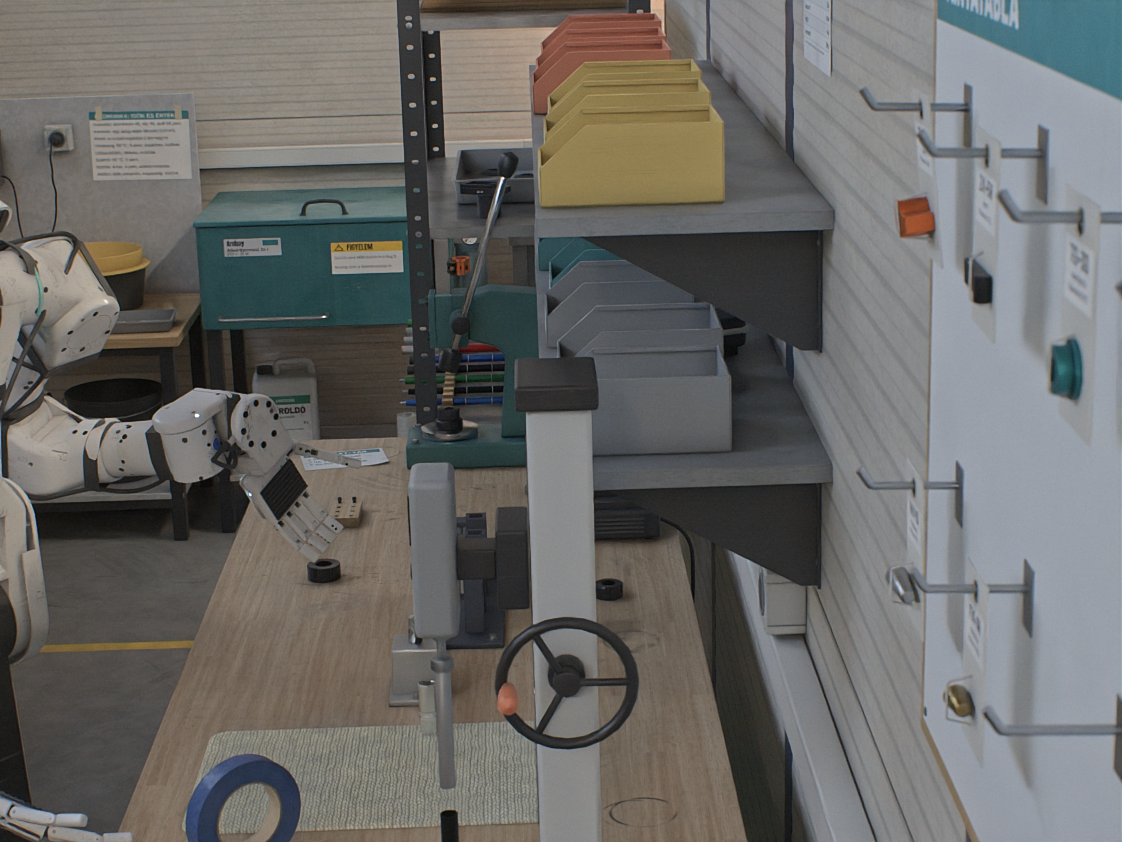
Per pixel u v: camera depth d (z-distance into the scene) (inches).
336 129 264.08
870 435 78.49
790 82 98.76
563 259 123.71
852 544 84.08
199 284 242.48
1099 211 38.26
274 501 122.27
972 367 56.06
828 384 89.61
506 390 148.91
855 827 80.98
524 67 262.42
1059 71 45.74
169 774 101.67
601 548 131.96
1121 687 42.43
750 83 116.55
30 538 114.10
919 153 56.44
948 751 61.13
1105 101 42.16
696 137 87.30
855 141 79.86
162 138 258.95
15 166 259.53
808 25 91.46
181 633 219.72
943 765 62.05
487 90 263.14
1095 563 44.16
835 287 86.33
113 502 247.43
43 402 121.52
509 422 149.53
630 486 88.96
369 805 97.55
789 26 98.38
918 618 58.58
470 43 261.50
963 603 58.29
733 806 96.75
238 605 123.86
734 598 136.68
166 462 117.23
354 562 130.65
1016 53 49.71
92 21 259.76
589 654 81.30
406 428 253.25
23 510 112.54
